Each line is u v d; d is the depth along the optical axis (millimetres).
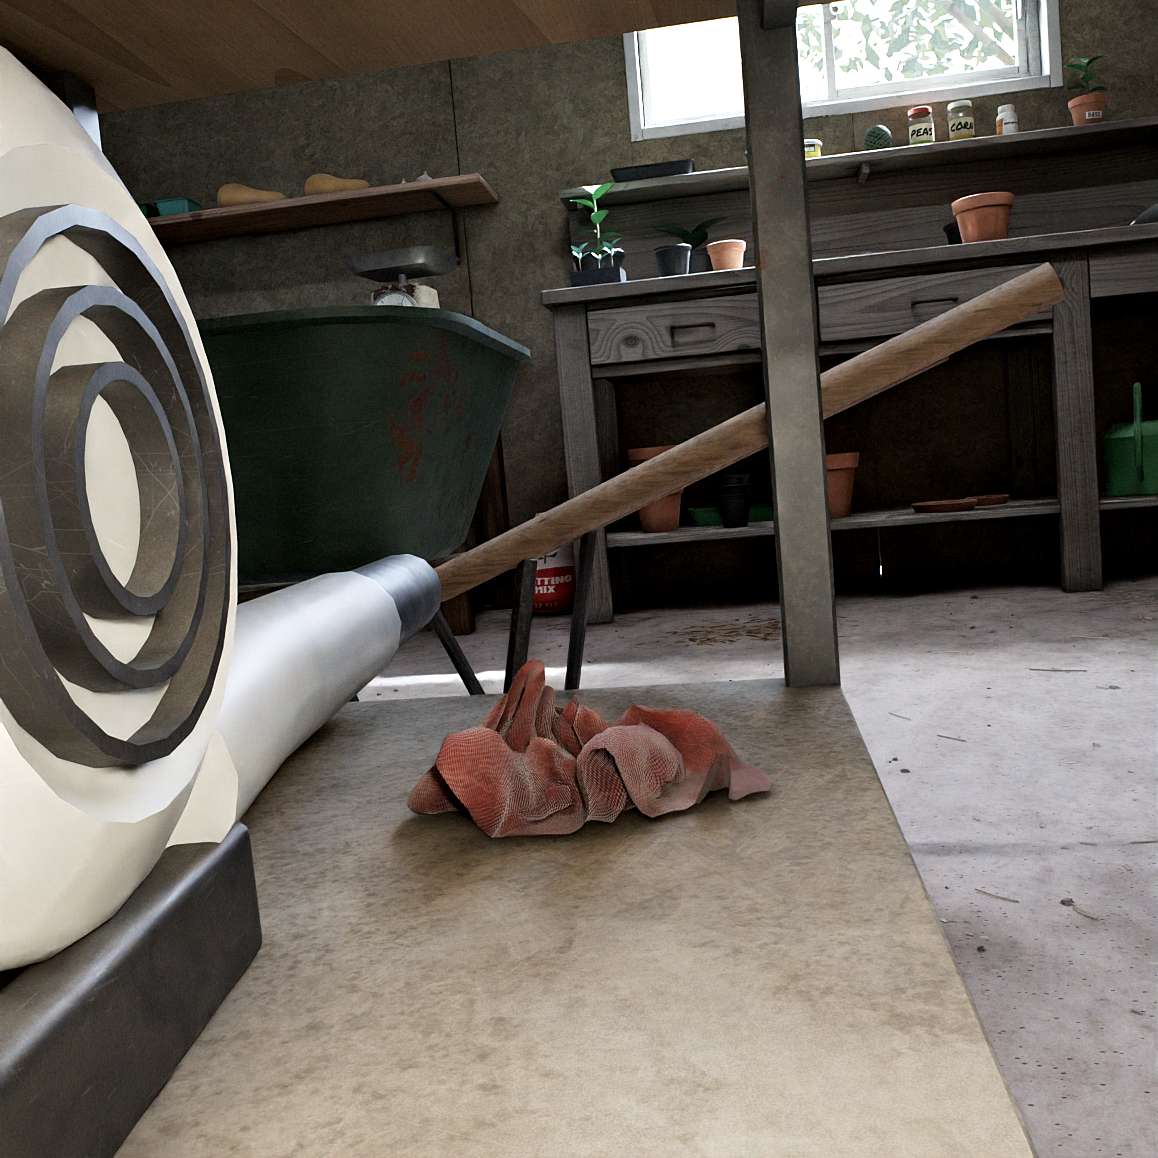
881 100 3250
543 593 3143
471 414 1357
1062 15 3156
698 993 350
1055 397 2697
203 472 353
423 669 2411
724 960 372
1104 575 3009
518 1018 344
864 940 378
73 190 294
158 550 325
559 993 358
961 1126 269
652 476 1076
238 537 1197
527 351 1512
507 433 3522
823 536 799
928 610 2641
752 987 351
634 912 420
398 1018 350
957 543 3349
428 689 2161
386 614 671
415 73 3451
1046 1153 592
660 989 355
